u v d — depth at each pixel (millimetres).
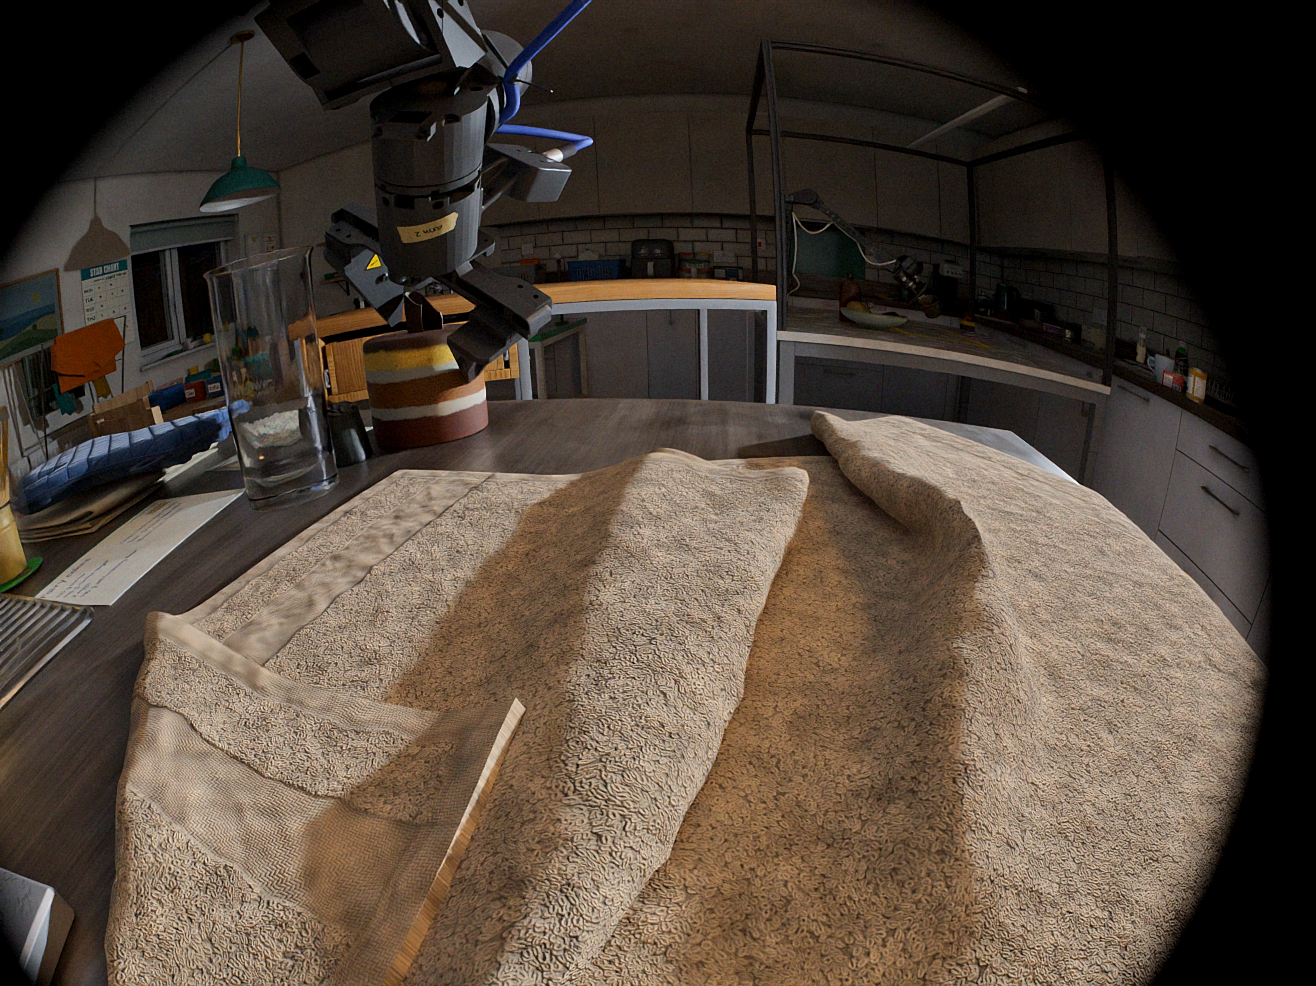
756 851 115
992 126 2461
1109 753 118
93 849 111
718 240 3672
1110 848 93
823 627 184
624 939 100
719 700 142
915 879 96
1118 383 1505
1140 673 143
